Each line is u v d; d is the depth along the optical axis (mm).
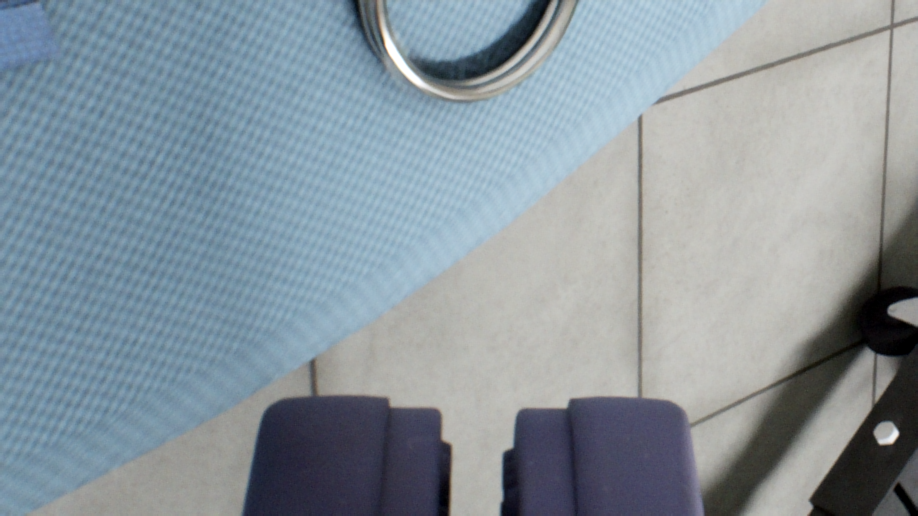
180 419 205
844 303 1734
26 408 188
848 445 1639
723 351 1620
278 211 205
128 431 199
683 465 120
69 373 191
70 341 190
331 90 206
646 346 1544
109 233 190
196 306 200
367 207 213
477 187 225
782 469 1729
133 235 192
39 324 187
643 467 118
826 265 1698
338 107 207
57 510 1170
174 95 191
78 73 183
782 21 1566
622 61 238
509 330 1422
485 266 1387
